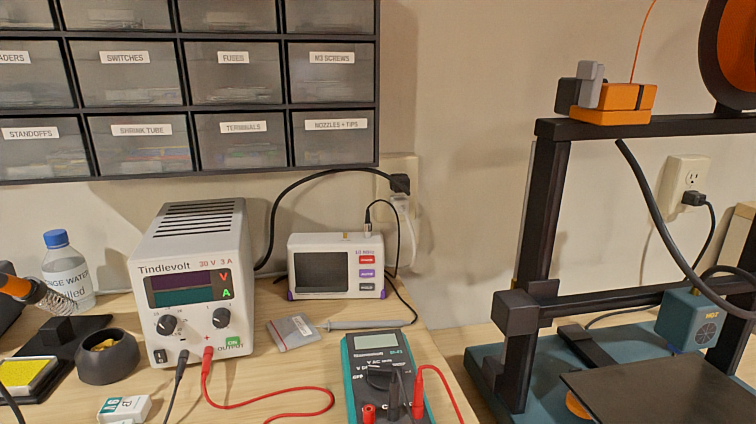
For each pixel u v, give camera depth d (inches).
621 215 35.03
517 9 27.27
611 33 29.20
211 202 25.18
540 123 18.87
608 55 29.73
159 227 21.56
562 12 27.96
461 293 34.41
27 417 18.13
